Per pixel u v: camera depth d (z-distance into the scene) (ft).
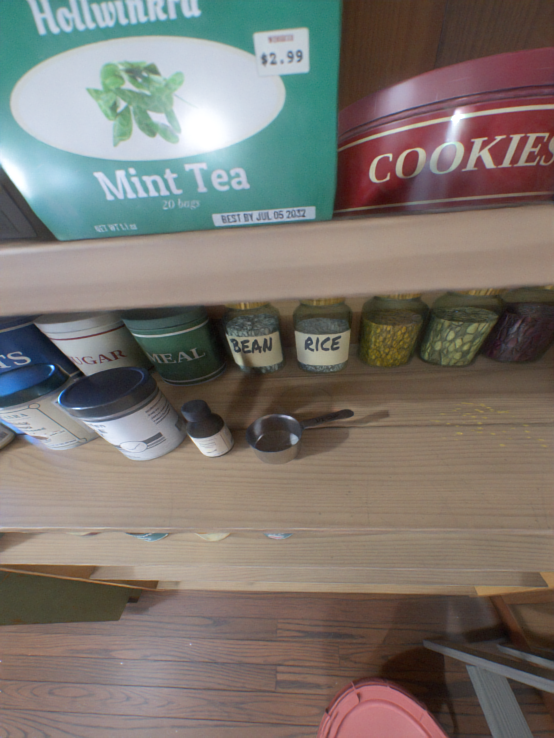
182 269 0.172
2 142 0.299
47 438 0.977
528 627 2.342
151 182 0.326
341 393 1.253
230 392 1.326
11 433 1.102
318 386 1.320
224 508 0.777
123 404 0.761
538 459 0.854
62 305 0.194
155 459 0.965
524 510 0.713
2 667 2.645
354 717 1.866
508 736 1.679
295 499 0.787
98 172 0.318
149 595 3.092
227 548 1.405
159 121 0.285
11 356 1.287
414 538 1.386
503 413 1.055
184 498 0.815
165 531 0.758
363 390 1.263
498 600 2.715
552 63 0.430
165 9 0.233
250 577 2.034
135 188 0.330
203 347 1.305
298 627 2.759
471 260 0.164
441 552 1.321
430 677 2.401
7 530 0.789
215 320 1.654
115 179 0.323
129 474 0.912
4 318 1.207
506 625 2.621
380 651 2.567
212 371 1.424
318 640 2.663
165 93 0.270
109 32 0.242
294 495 0.799
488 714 1.753
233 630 2.772
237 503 0.789
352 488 0.807
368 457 0.907
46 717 2.348
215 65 0.256
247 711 2.302
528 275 0.171
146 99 0.273
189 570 2.104
